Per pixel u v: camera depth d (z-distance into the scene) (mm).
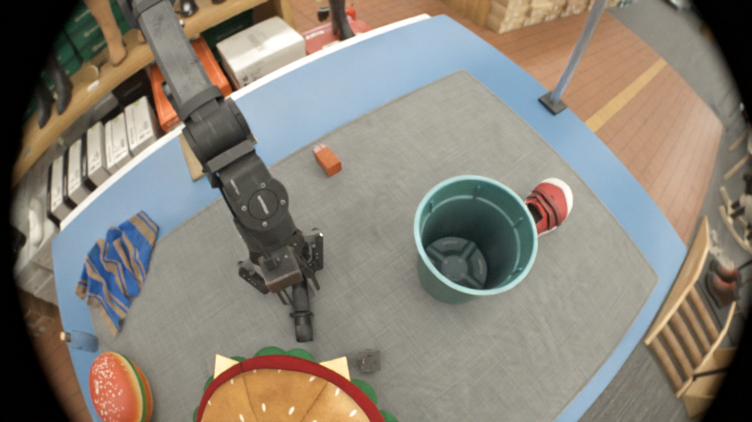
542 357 490
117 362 388
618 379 1250
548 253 573
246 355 484
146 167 641
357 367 485
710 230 1552
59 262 524
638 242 586
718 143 2085
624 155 1864
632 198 634
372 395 413
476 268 558
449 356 495
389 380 477
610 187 644
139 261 524
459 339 507
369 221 593
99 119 1433
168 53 300
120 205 597
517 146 677
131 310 498
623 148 1895
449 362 491
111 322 480
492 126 698
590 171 660
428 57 798
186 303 514
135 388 383
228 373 396
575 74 2205
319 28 1799
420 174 637
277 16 1432
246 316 513
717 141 2096
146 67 1538
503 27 2320
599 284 545
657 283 542
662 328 1286
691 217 1676
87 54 1061
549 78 2145
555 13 2522
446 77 763
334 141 668
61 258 529
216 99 357
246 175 316
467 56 809
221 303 519
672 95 2296
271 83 749
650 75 2389
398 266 559
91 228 568
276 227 412
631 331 502
